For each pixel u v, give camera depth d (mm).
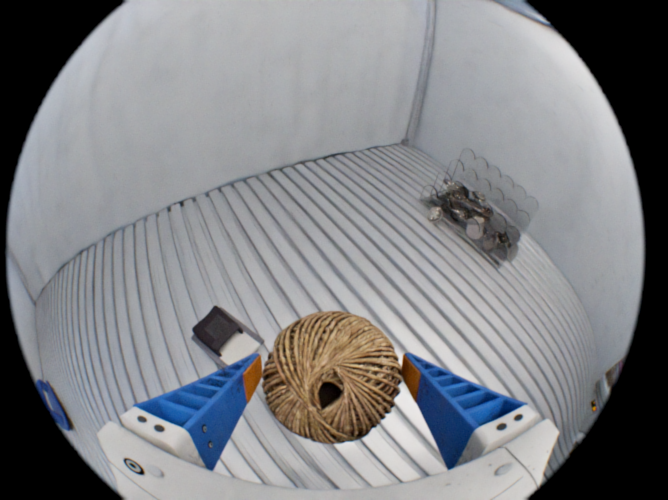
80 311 276
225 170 527
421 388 110
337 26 396
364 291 382
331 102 553
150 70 262
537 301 381
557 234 442
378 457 217
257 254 430
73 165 245
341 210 510
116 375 239
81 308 281
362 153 705
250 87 417
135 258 392
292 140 569
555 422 156
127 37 118
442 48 491
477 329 347
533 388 253
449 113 611
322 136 609
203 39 284
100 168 316
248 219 469
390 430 243
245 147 512
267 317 353
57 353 166
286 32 360
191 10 194
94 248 382
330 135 624
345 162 645
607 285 232
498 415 65
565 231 411
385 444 229
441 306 370
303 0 303
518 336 330
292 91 477
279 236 445
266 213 503
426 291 388
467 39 397
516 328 340
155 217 459
